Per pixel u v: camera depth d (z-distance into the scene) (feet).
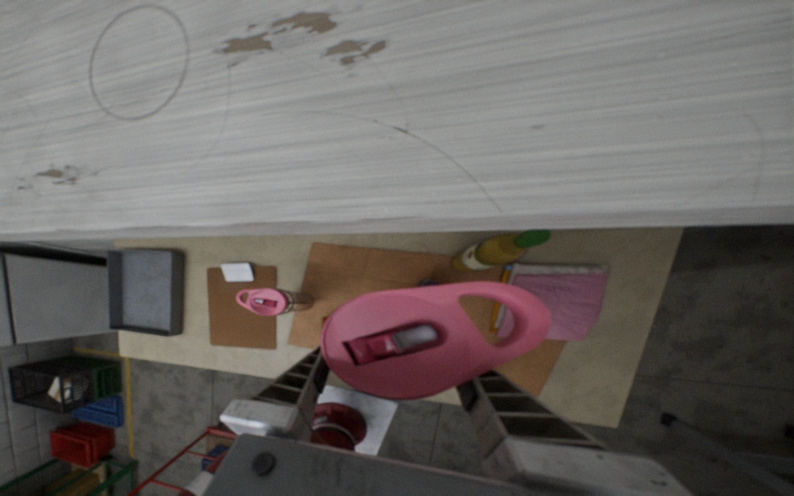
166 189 0.368
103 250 4.063
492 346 0.253
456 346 0.273
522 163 0.250
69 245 3.723
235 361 2.222
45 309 3.948
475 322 1.641
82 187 0.412
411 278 1.709
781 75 0.198
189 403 6.240
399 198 0.285
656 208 0.229
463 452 4.592
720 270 3.335
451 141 0.264
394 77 0.269
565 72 0.232
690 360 3.549
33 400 6.042
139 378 6.589
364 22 0.269
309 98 0.296
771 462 2.932
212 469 1.052
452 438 4.609
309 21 0.284
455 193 0.269
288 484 0.172
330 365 0.357
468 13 0.245
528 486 0.180
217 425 5.634
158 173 0.368
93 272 4.572
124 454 7.200
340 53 0.280
